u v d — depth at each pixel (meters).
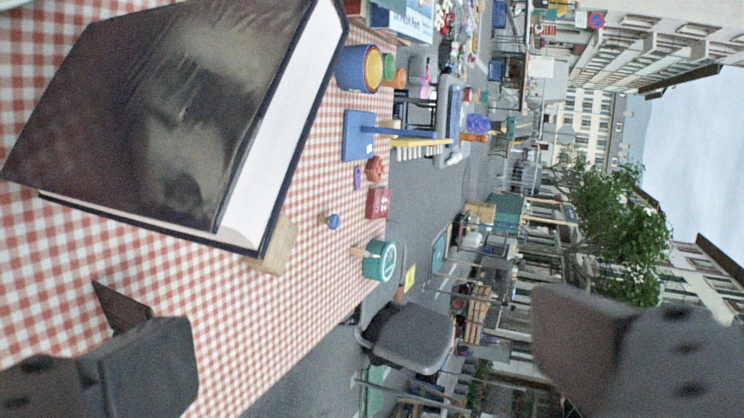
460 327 7.400
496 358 7.745
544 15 7.272
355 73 0.620
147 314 0.284
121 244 0.330
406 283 4.046
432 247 4.899
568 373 0.078
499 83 7.495
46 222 0.261
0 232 0.228
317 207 0.654
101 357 0.060
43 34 0.233
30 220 0.249
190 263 0.413
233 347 0.498
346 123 0.687
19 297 0.244
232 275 0.481
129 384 0.065
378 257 0.789
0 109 0.217
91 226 0.299
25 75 0.228
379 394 3.702
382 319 3.074
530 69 7.312
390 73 0.762
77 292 0.292
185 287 0.410
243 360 0.520
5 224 0.231
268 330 0.568
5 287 0.234
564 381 0.080
